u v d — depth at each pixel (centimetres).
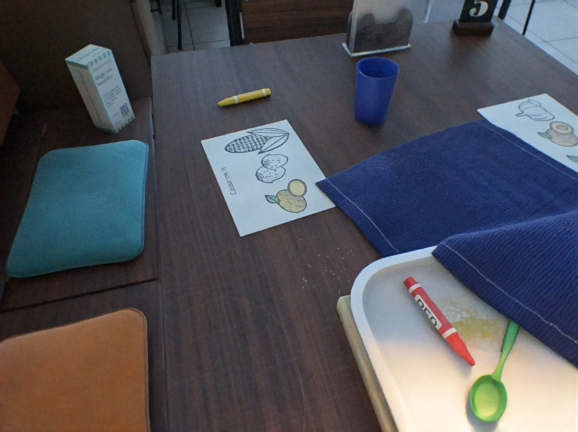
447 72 78.9
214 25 261.2
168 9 277.3
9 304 78.9
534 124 67.5
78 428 60.5
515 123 67.7
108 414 61.7
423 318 40.0
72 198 91.9
